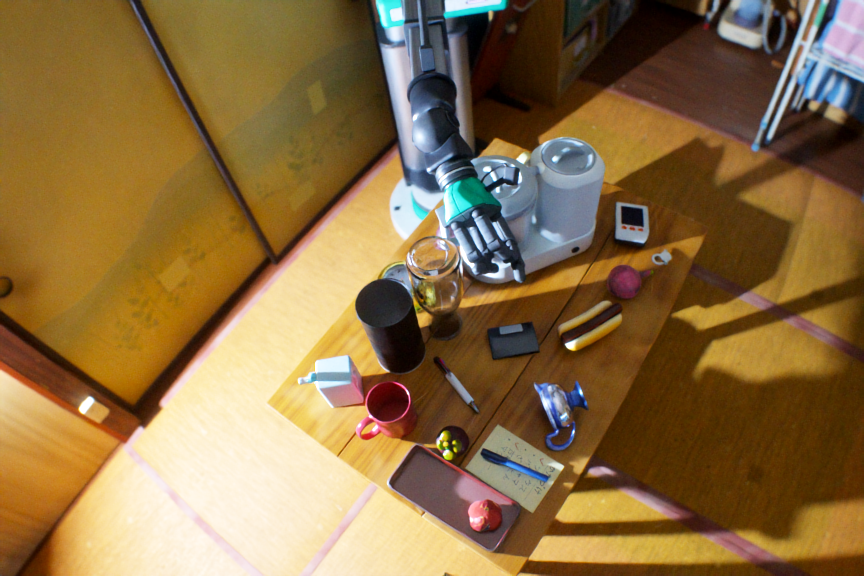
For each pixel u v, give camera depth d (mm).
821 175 2113
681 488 1536
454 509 931
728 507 1480
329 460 1722
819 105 2297
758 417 1612
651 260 1160
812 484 1465
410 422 984
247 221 1961
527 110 2477
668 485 1547
